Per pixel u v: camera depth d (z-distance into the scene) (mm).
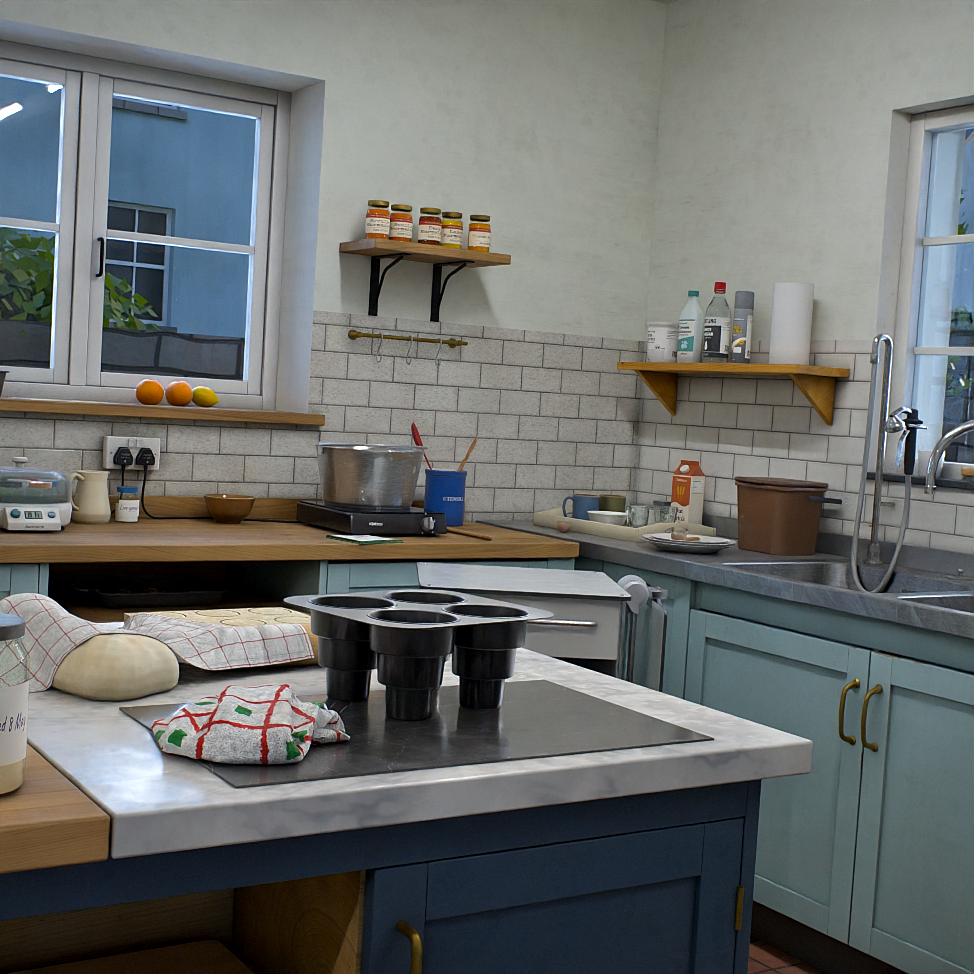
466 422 4386
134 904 1607
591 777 1485
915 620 2969
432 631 1594
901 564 3772
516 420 4484
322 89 4059
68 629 1707
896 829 3044
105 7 3698
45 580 3136
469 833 1444
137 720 1549
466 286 4346
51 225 3903
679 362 4385
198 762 1396
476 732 1584
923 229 3876
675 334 4451
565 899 1526
